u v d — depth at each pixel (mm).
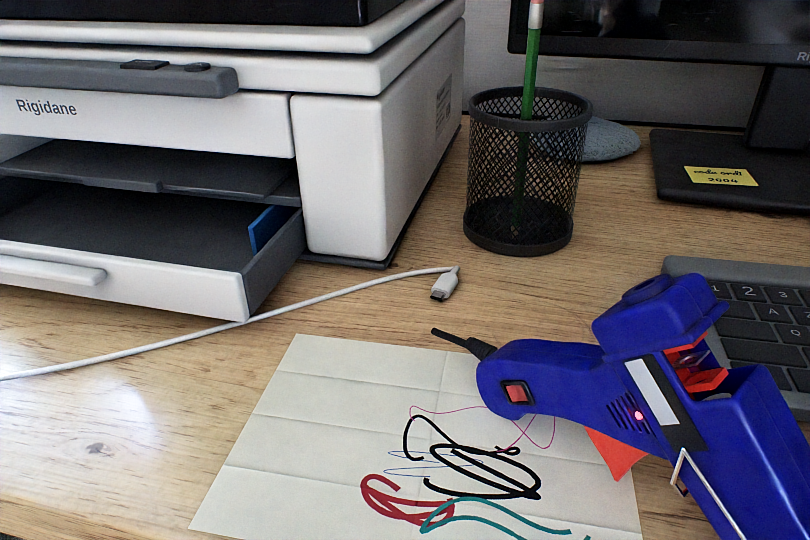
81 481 248
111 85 332
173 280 319
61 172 406
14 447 265
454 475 246
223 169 405
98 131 380
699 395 210
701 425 185
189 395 291
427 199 481
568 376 225
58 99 375
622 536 221
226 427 273
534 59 326
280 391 291
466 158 557
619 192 485
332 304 356
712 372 192
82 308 357
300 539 223
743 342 294
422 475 247
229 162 416
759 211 451
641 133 608
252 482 245
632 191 486
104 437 269
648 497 236
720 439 182
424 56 418
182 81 318
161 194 465
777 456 176
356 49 310
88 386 298
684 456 193
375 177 344
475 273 383
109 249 390
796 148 512
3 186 434
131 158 426
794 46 443
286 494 240
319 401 285
